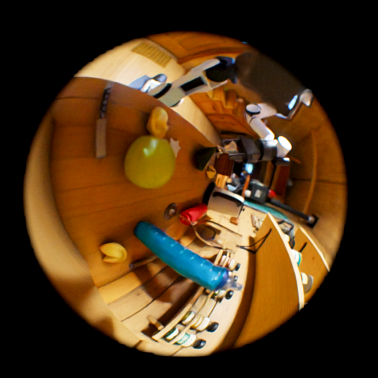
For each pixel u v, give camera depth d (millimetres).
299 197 1307
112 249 121
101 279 104
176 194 285
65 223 53
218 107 1267
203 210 405
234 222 657
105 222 122
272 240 260
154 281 206
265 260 229
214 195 450
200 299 157
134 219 180
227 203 455
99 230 112
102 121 59
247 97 986
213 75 198
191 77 213
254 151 246
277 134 1653
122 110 82
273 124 1359
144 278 193
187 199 357
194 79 245
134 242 194
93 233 101
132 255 196
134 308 91
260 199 1165
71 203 63
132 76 323
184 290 194
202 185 439
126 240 171
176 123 182
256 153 244
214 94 1017
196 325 58
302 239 205
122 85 52
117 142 103
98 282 92
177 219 343
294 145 1423
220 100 1008
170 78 645
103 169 101
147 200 198
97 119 57
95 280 86
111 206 128
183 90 334
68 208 59
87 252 86
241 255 361
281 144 190
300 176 1362
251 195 1249
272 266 163
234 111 1191
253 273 243
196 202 445
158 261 273
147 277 200
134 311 81
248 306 100
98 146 71
